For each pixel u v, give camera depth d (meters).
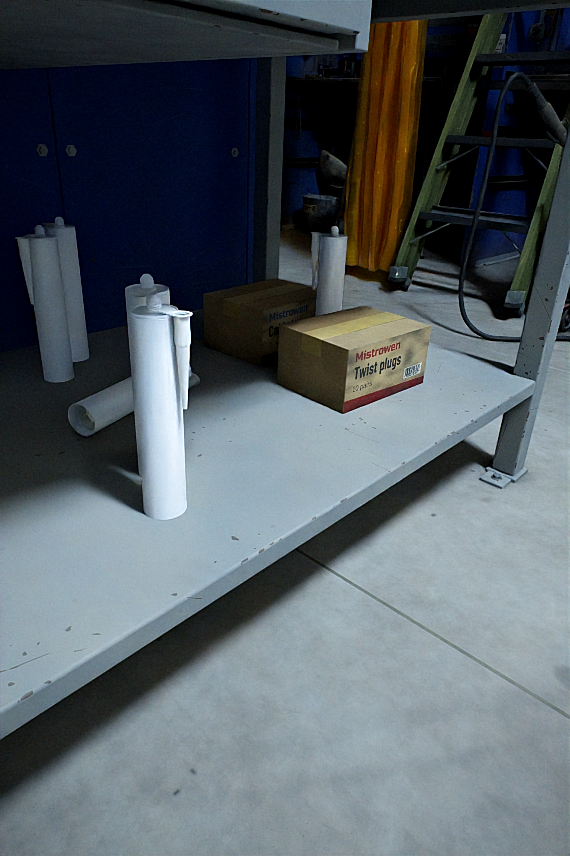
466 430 0.962
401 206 4.505
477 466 1.281
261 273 1.548
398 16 1.118
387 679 0.770
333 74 3.880
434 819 0.615
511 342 2.077
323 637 0.829
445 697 0.749
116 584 0.588
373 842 0.592
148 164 1.324
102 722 0.697
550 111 1.876
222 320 1.167
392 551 1.007
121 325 1.412
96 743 0.673
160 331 0.589
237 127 1.467
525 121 3.147
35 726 0.688
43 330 0.987
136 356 0.606
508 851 0.590
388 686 0.760
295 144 3.971
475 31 2.999
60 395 0.981
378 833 0.600
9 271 1.181
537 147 2.244
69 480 0.753
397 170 4.439
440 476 1.236
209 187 1.465
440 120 4.109
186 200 1.429
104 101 1.207
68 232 1.023
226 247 1.568
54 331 0.990
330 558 0.983
